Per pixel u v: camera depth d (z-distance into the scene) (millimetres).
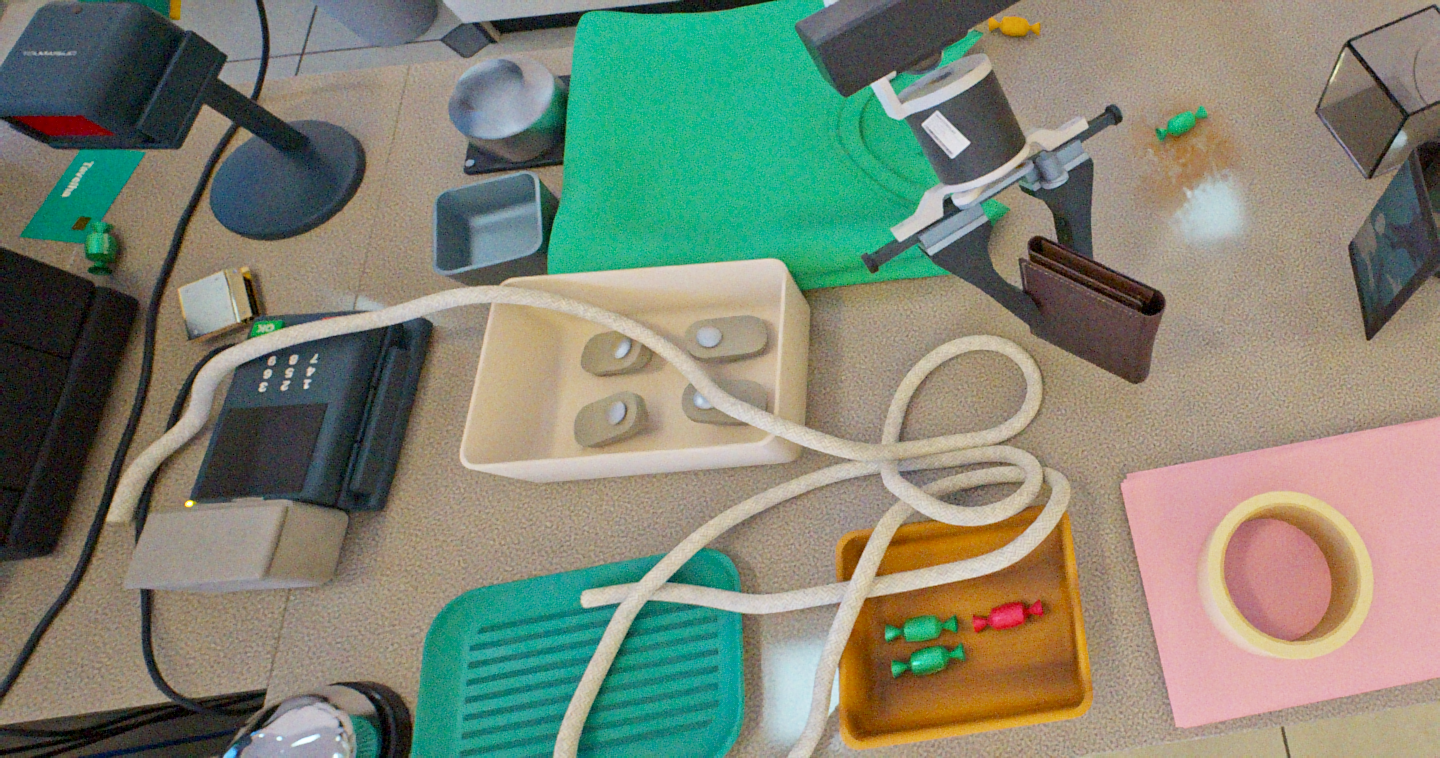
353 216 582
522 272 547
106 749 563
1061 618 467
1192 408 521
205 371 484
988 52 636
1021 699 449
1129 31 643
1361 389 525
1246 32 642
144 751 585
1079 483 503
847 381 530
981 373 531
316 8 1880
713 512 497
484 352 475
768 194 556
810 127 574
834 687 458
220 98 537
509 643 464
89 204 587
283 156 586
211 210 585
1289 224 573
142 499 499
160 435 519
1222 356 535
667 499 501
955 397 525
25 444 479
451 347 542
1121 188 586
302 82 630
